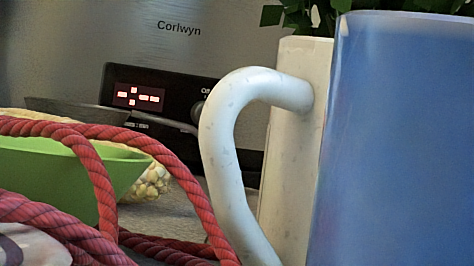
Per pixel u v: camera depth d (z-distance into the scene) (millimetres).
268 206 404
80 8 1133
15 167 487
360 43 259
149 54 1135
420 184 245
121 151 579
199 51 1147
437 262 243
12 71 1161
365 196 253
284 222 395
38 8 1147
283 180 397
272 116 410
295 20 824
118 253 373
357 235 254
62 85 1137
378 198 251
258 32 1172
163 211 803
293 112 393
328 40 387
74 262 405
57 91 1138
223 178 373
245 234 380
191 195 542
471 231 240
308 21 827
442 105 243
